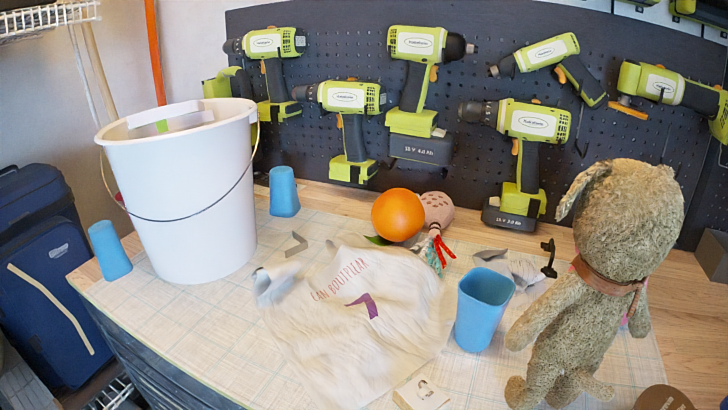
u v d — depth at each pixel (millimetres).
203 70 963
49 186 536
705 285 460
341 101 713
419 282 499
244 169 530
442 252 620
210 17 870
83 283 516
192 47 942
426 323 462
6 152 594
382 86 692
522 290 498
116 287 514
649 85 437
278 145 915
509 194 643
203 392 427
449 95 721
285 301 501
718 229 511
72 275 533
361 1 662
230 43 770
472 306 375
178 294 512
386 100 742
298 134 874
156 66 932
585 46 522
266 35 712
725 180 470
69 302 542
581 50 529
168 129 480
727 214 489
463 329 401
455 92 673
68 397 546
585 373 250
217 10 851
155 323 450
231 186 506
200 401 480
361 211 766
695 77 435
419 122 653
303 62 780
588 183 224
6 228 447
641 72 439
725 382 274
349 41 714
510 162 687
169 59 1001
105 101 617
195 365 391
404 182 812
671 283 485
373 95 682
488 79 634
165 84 1056
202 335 439
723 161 460
